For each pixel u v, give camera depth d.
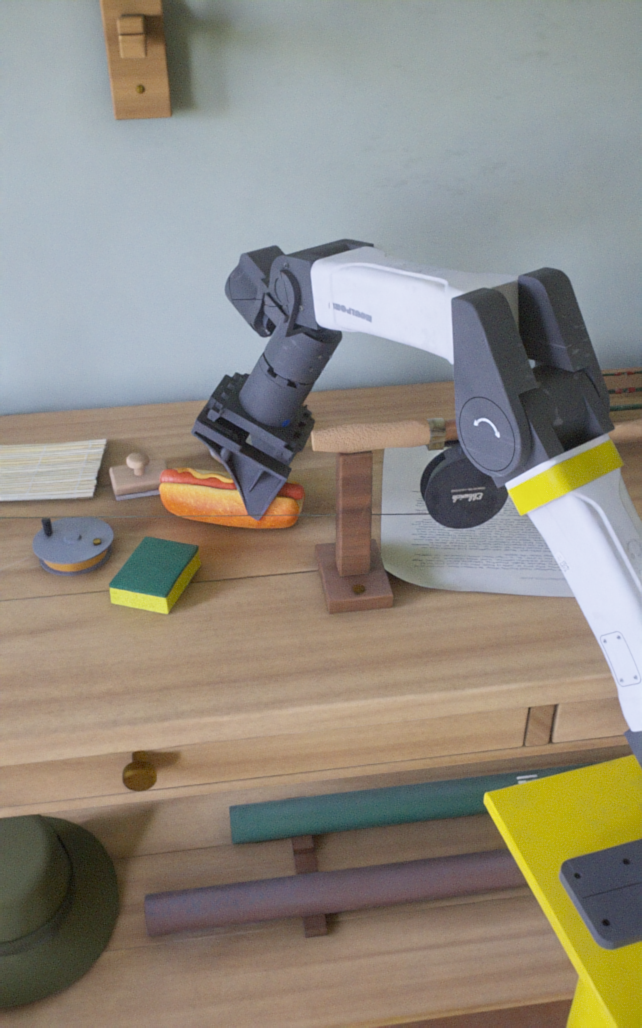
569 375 0.705
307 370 0.919
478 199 1.202
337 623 0.923
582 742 0.979
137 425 1.221
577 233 1.244
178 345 1.256
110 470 1.109
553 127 1.165
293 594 0.958
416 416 1.231
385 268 0.778
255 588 0.966
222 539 1.030
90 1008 1.272
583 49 1.120
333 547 0.991
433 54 1.101
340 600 0.926
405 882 1.356
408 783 1.558
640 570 0.683
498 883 1.369
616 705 0.953
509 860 1.377
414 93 1.122
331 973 1.307
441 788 1.478
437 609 0.938
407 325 0.760
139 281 1.202
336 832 1.486
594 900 0.724
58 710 0.838
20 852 1.312
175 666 0.880
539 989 1.286
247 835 1.440
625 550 0.682
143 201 1.149
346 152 1.148
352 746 0.935
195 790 0.942
